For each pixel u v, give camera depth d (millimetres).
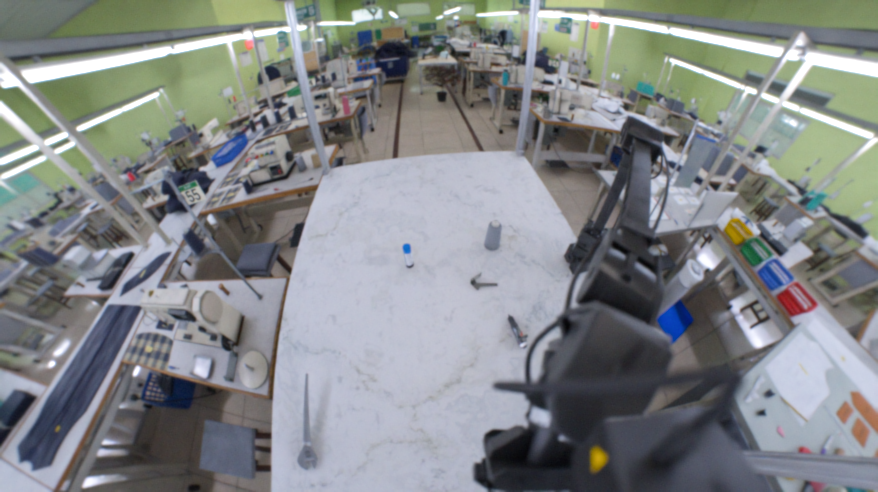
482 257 859
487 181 1141
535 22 770
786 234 949
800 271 1522
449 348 656
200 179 1518
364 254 876
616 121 2281
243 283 959
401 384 588
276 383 554
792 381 393
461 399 560
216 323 661
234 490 725
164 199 1612
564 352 126
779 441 292
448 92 4971
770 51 579
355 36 12390
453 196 1071
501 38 8417
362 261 856
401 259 860
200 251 635
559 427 93
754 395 415
